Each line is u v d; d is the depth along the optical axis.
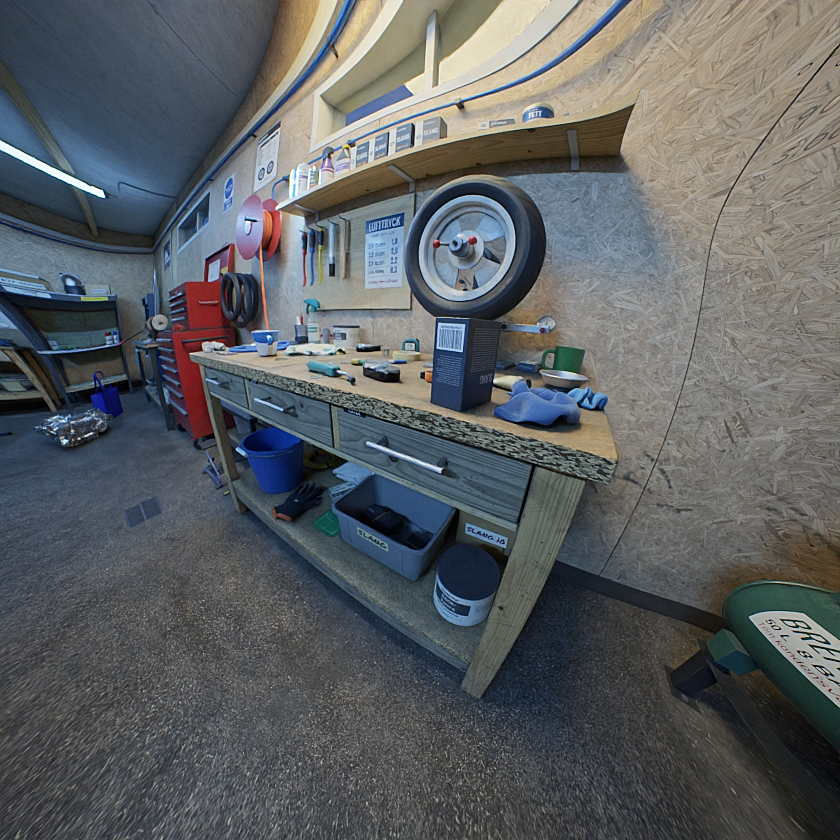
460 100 0.638
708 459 0.625
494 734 0.522
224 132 1.442
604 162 0.543
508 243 0.592
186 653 0.623
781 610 0.418
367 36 0.731
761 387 0.495
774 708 0.556
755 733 0.419
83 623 0.635
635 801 0.423
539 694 0.616
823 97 0.382
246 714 0.514
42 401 2.628
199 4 0.948
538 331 0.717
